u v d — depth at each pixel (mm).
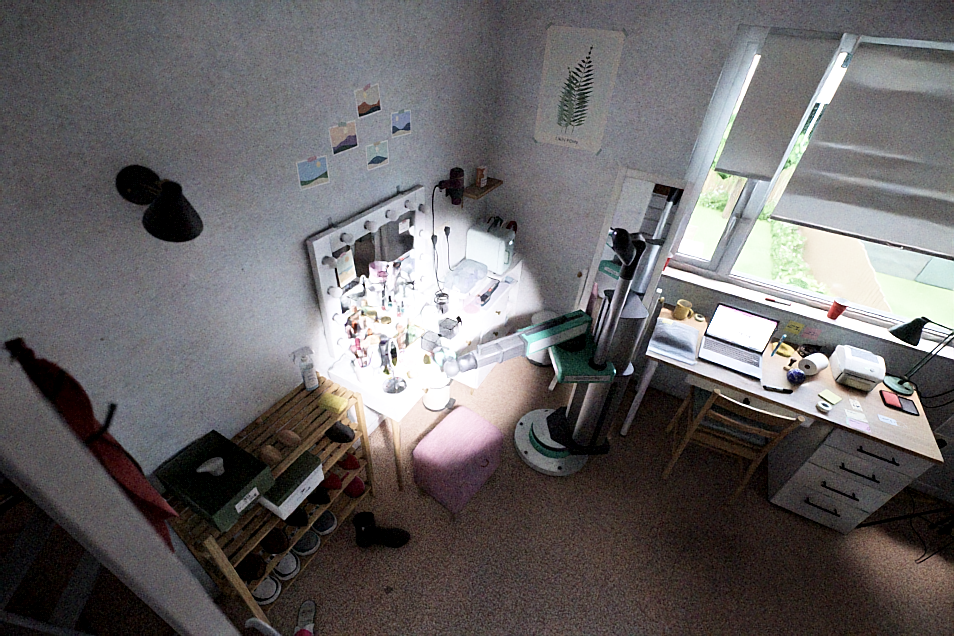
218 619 612
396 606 1933
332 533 2064
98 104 984
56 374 775
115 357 1204
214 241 1345
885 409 2092
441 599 1967
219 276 1401
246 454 1507
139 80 1036
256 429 1692
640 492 2466
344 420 2037
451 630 1874
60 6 878
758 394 2118
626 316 1958
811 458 2176
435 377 2174
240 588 1576
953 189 1877
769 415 1976
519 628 1896
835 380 2229
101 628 1799
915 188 1934
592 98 2358
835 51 1836
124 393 1260
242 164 1339
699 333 2487
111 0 943
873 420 2029
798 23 1826
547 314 3137
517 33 2372
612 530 2277
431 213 2430
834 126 1959
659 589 2061
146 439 1371
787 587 2106
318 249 1675
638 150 2383
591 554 2171
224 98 1224
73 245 1033
